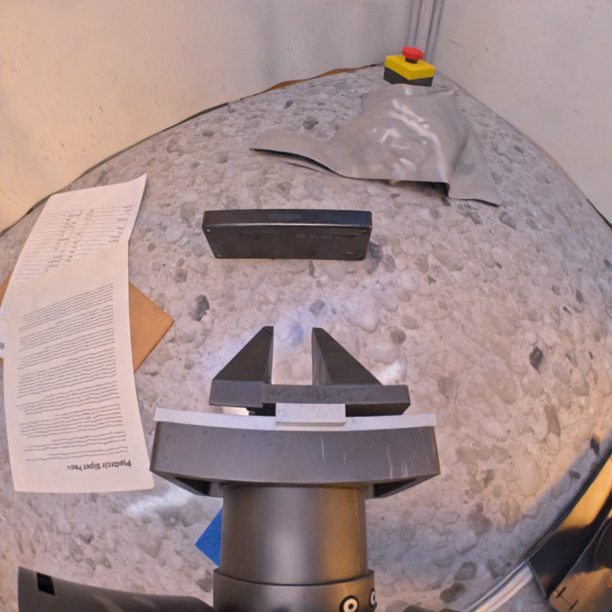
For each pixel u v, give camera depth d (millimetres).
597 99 275
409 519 233
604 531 157
